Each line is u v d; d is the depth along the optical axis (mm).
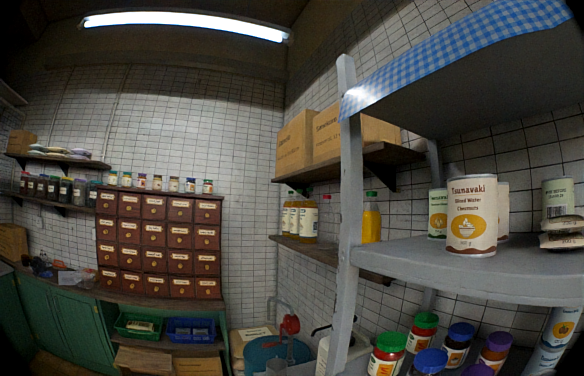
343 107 354
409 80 213
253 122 1719
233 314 1465
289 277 1431
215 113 1596
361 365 331
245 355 890
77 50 1019
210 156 1552
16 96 551
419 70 199
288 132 1121
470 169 437
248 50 1765
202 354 1073
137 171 1306
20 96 605
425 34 538
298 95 1570
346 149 380
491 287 125
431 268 202
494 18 95
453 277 171
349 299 338
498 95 239
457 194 228
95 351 645
